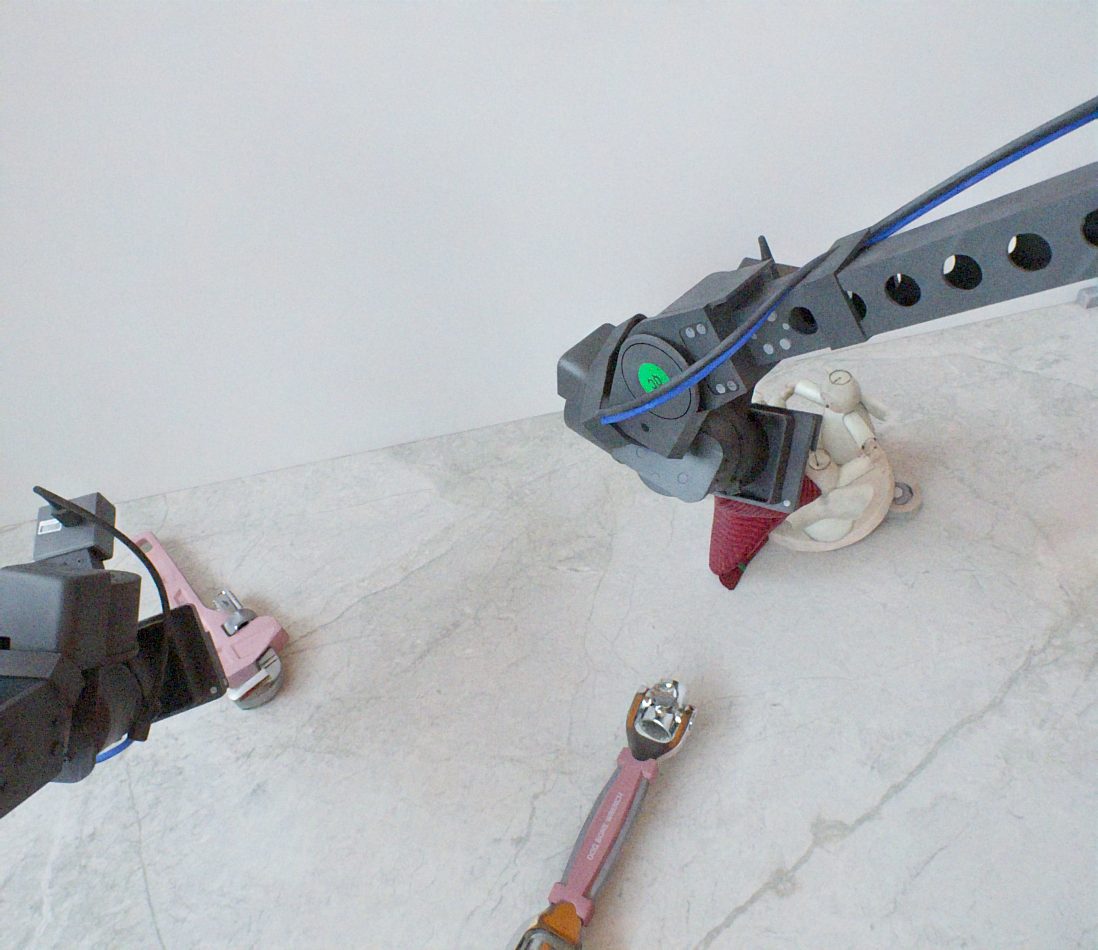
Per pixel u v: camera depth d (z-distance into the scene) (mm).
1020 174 921
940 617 756
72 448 925
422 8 717
